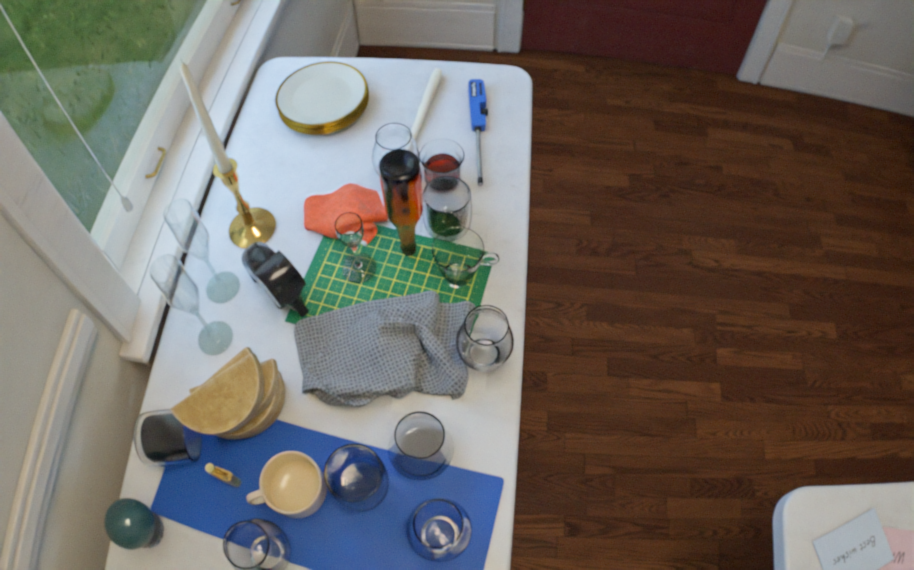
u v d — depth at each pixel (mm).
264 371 876
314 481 877
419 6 2270
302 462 881
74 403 828
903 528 828
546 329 1831
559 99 2294
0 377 657
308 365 958
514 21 2289
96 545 873
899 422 1663
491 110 1249
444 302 1032
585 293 1890
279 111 1193
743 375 1755
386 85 1286
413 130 1202
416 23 2339
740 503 1569
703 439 1663
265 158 1189
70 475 812
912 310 1859
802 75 2300
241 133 1223
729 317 1850
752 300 1879
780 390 1729
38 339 738
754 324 1838
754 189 2099
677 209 2048
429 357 976
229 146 1206
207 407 776
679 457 1639
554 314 1855
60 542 774
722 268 1936
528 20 2296
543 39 2370
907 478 1573
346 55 2273
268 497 832
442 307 1024
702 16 2180
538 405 1718
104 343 911
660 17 2203
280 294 930
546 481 1614
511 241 1094
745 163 2158
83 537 837
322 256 1074
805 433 1661
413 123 1216
